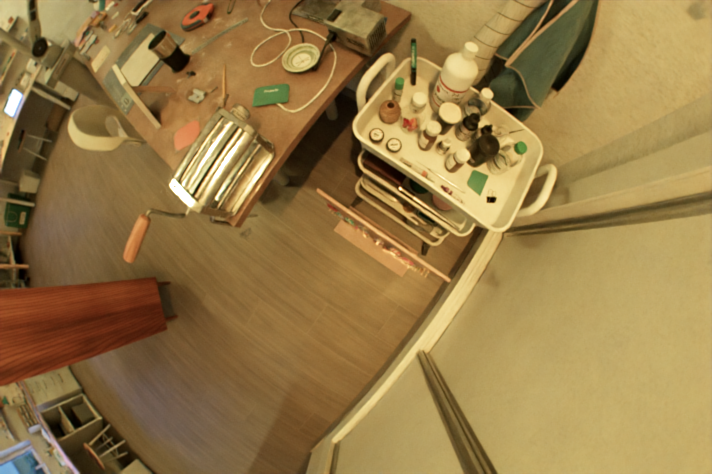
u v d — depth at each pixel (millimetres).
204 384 1155
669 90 221
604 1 209
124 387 1126
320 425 1134
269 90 533
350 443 846
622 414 171
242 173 503
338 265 1229
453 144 620
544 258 662
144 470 937
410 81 640
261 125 530
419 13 565
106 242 1248
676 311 175
